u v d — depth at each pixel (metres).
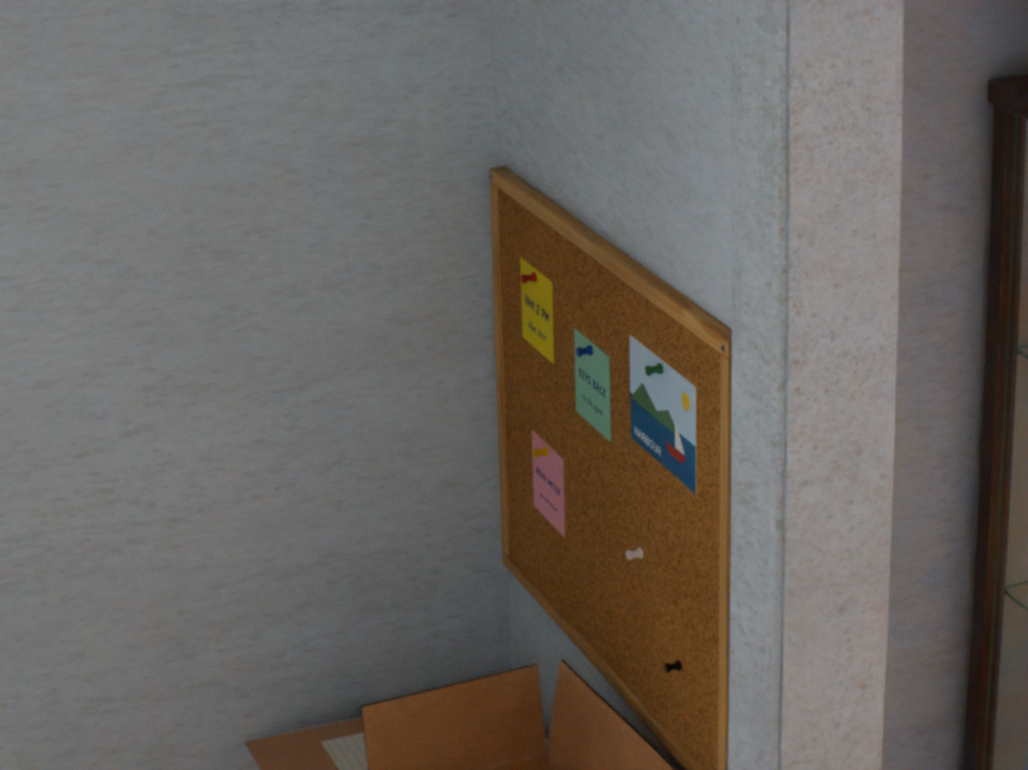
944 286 2.814
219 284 2.490
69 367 2.458
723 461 2.038
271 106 2.454
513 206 2.481
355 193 2.515
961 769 3.047
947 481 2.899
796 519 1.977
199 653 2.606
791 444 1.953
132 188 2.427
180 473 2.536
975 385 2.872
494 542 2.696
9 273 2.406
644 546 2.255
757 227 1.922
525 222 2.452
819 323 1.929
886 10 1.868
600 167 2.268
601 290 2.272
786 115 1.868
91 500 2.509
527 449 2.546
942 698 2.999
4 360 2.430
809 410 1.950
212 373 2.516
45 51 2.354
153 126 2.416
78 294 2.439
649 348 2.175
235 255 2.487
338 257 2.529
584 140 2.298
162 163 2.430
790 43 1.846
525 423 2.540
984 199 2.798
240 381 2.530
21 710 2.550
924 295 2.807
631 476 2.263
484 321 2.611
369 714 2.338
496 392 2.642
